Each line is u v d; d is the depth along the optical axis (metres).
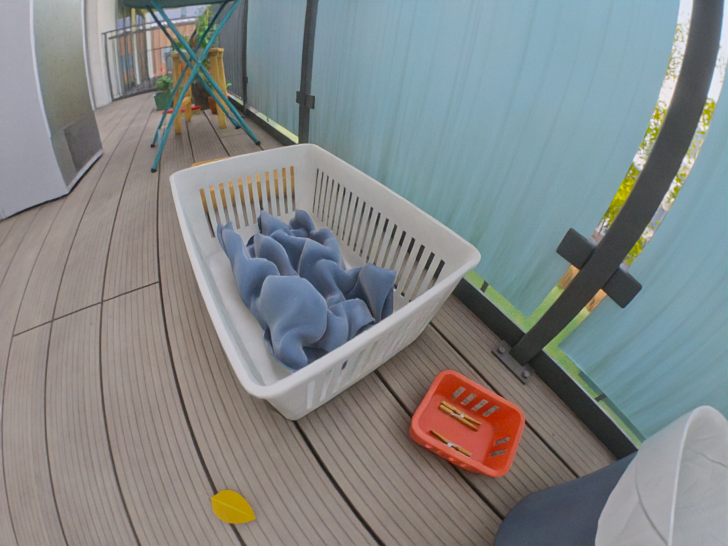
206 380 0.336
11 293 0.308
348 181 0.490
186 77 1.190
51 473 0.129
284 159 0.536
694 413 0.077
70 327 0.323
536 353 0.375
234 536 0.180
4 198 0.443
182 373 0.334
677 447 0.065
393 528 0.214
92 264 0.449
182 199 0.428
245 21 1.075
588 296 0.283
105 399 0.260
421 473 0.274
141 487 0.188
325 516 0.222
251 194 0.688
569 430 0.307
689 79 0.095
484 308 0.474
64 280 0.394
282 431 0.302
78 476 0.153
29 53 0.264
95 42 1.726
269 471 0.257
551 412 0.338
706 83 0.078
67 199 0.632
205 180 0.447
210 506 0.202
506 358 0.418
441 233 0.362
